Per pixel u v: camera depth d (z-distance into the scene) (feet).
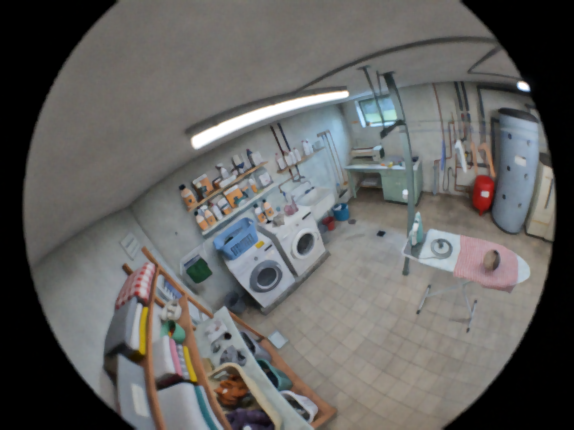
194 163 5.922
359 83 3.426
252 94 1.822
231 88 1.302
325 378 3.311
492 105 2.206
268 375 3.401
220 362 2.538
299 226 7.032
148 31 0.175
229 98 1.570
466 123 4.290
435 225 6.403
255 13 0.380
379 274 6.109
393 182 8.729
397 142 8.838
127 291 1.706
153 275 2.588
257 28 0.517
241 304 7.062
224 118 2.062
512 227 2.314
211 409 0.852
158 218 5.302
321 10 0.434
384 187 9.445
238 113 2.165
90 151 0.480
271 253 6.357
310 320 5.649
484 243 1.999
